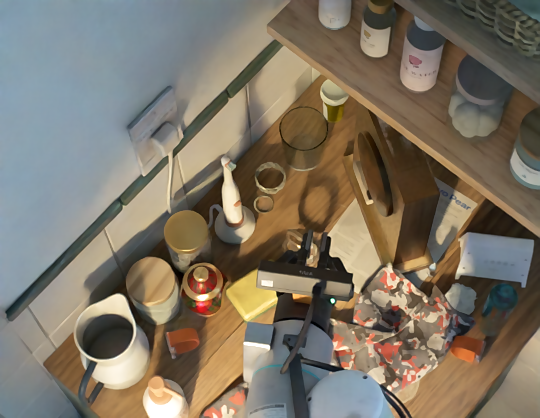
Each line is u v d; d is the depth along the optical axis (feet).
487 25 4.317
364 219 6.334
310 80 6.628
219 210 6.343
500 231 6.305
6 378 5.830
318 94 6.637
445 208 6.358
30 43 4.141
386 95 5.368
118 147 5.247
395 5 5.547
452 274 6.219
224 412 5.941
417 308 6.127
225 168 5.643
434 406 5.956
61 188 5.053
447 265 6.238
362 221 6.339
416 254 6.122
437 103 5.348
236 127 6.173
